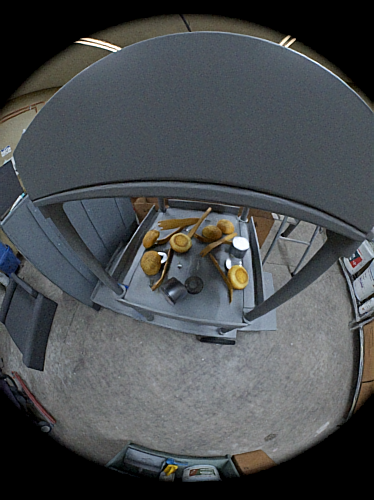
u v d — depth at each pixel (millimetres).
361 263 592
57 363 437
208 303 348
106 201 801
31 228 305
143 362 611
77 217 582
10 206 202
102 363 559
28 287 575
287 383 420
